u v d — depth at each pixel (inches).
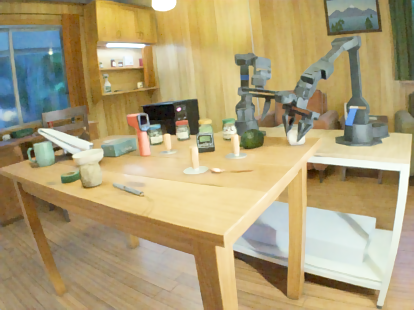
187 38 150.43
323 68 34.19
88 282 54.71
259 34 128.40
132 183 28.46
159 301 48.81
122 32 137.96
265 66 37.30
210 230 17.62
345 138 44.06
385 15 95.73
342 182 96.39
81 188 28.28
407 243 54.46
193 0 141.61
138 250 67.47
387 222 65.08
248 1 125.78
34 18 105.67
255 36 129.77
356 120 43.13
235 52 137.78
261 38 128.48
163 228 19.85
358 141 42.18
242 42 134.22
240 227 18.73
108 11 128.73
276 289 49.08
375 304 39.94
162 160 36.67
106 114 148.27
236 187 24.56
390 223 64.29
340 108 117.92
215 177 27.83
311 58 118.72
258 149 37.19
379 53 102.03
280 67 127.74
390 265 36.31
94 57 130.93
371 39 102.12
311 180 102.40
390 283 43.91
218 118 153.82
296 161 30.12
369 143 40.71
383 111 107.74
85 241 72.96
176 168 32.34
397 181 89.45
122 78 155.28
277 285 50.18
